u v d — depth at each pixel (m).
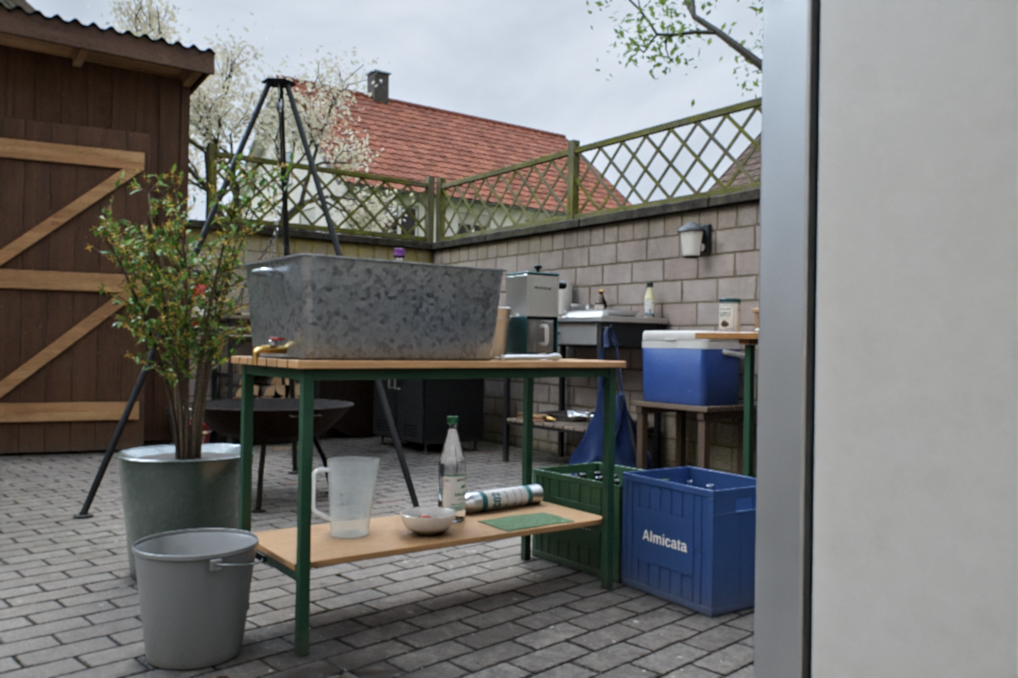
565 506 2.689
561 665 1.857
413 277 2.061
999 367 0.494
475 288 2.172
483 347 2.201
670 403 4.160
